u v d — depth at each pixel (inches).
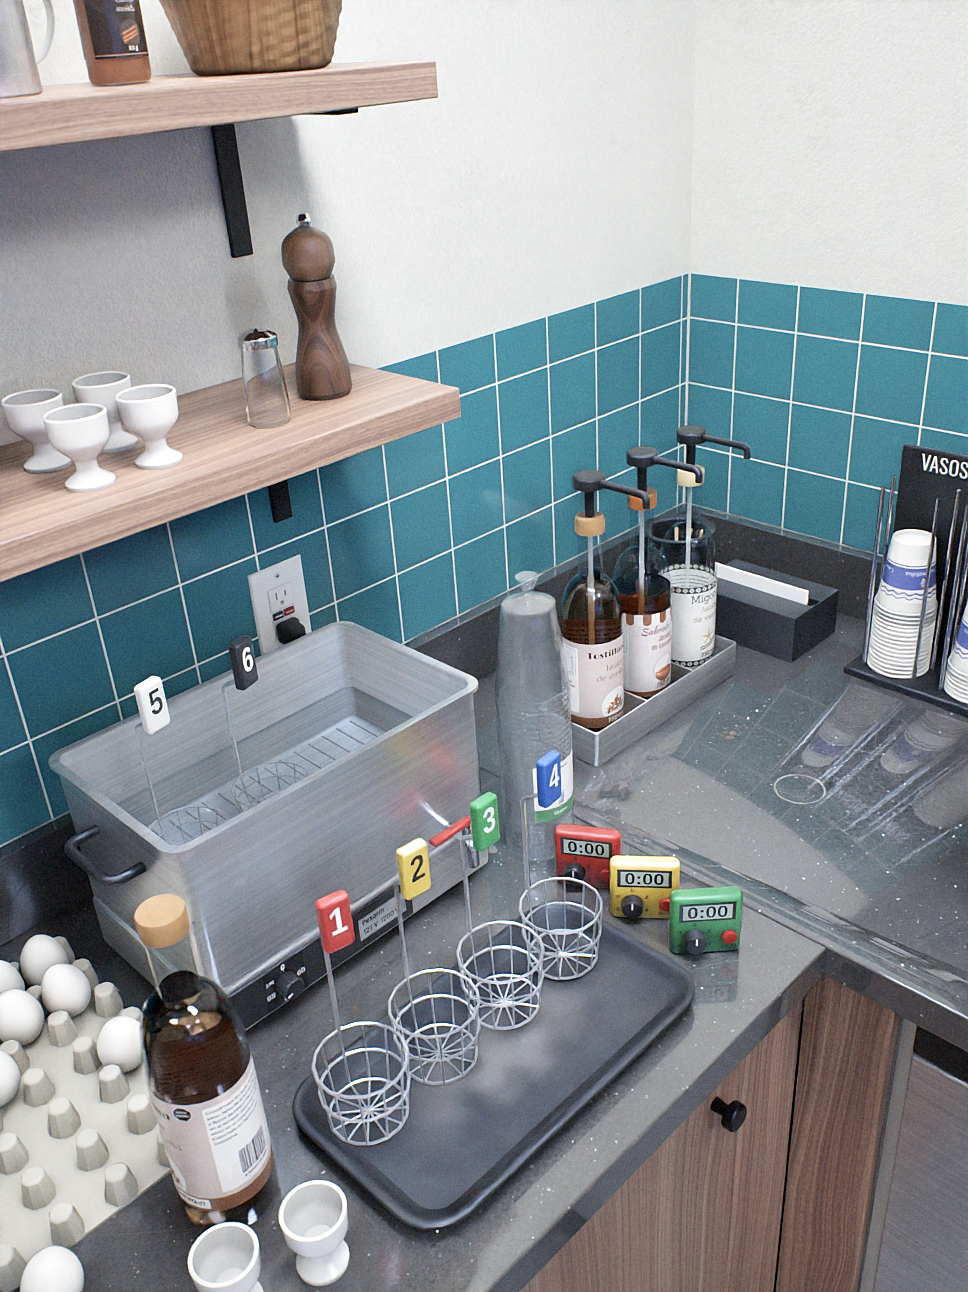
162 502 37.48
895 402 62.36
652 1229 45.30
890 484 64.42
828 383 64.73
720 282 67.13
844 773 54.98
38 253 41.20
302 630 53.56
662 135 63.01
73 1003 43.07
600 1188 37.08
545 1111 38.86
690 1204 47.37
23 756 46.76
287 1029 42.98
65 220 41.52
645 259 65.17
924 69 54.98
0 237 40.11
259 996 41.98
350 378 45.30
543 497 65.03
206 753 47.64
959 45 53.52
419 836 45.95
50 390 39.46
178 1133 33.46
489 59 52.96
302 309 43.45
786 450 68.33
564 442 64.87
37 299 41.67
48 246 41.37
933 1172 48.00
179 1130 33.37
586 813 53.41
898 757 55.87
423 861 37.33
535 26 54.31
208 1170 34.15
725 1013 42.45
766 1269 57.28
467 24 51.49
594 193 60.59
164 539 48.36
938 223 57.25
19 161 39.80
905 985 43.15
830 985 48.07
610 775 55.93
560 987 43.73
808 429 66.75
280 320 49.24
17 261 40.76
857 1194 51.92
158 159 43.28
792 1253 57.06
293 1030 42.92
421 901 47.32
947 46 53.89
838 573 68.11
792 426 67.42
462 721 45.68
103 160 41.84
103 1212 36.56
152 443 38.93
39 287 41.59
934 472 59.08
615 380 66.42
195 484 38.15
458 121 52.78
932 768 54.93
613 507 69.99
